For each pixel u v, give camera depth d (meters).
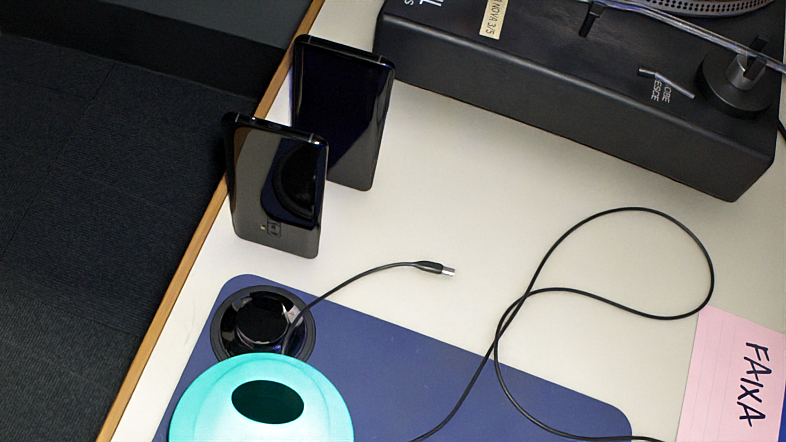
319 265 0.608
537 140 0.641
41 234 1.507
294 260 0.609
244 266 0.607
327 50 0.478
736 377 0.584
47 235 1.506
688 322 0.597
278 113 0.646
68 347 1.443
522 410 0.569
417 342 0.587
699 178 0.587
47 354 1.439
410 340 0.587
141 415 0.575
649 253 0.613
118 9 1.432
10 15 1.559
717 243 0.617
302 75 0.510
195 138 1.565
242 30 1.377
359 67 0.483
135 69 1.615
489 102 0.608
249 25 1.357
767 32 0.567
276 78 0.657
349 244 0.613
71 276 1.482
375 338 0.587
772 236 0.620
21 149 1.561
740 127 0.538
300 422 0.477
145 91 1.598
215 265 0.608
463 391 0.576
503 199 0.625
